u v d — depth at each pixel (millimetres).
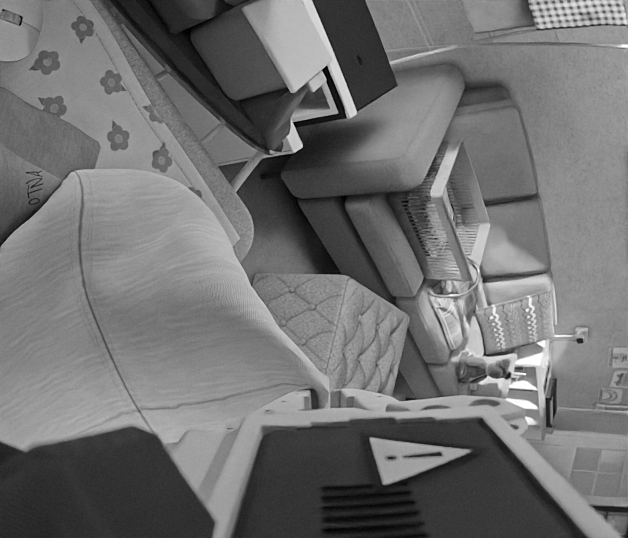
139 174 212
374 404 128
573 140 1838
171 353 176
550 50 1551
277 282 1585
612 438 3918
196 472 72
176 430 196
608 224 2097
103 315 198
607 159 1823
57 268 192
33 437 185
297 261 1876
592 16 987
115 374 203
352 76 1093
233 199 341
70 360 201
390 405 94
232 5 275
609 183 1915
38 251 176
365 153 1378
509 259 2235
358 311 1466
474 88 1806
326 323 1419
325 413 82
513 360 2616
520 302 2326
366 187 1434
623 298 2431
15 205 167
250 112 335
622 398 3233
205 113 952
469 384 2405
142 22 264
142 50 903
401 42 1815
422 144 1373
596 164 1873
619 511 3108
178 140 296
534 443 4290
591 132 1760
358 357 1509
